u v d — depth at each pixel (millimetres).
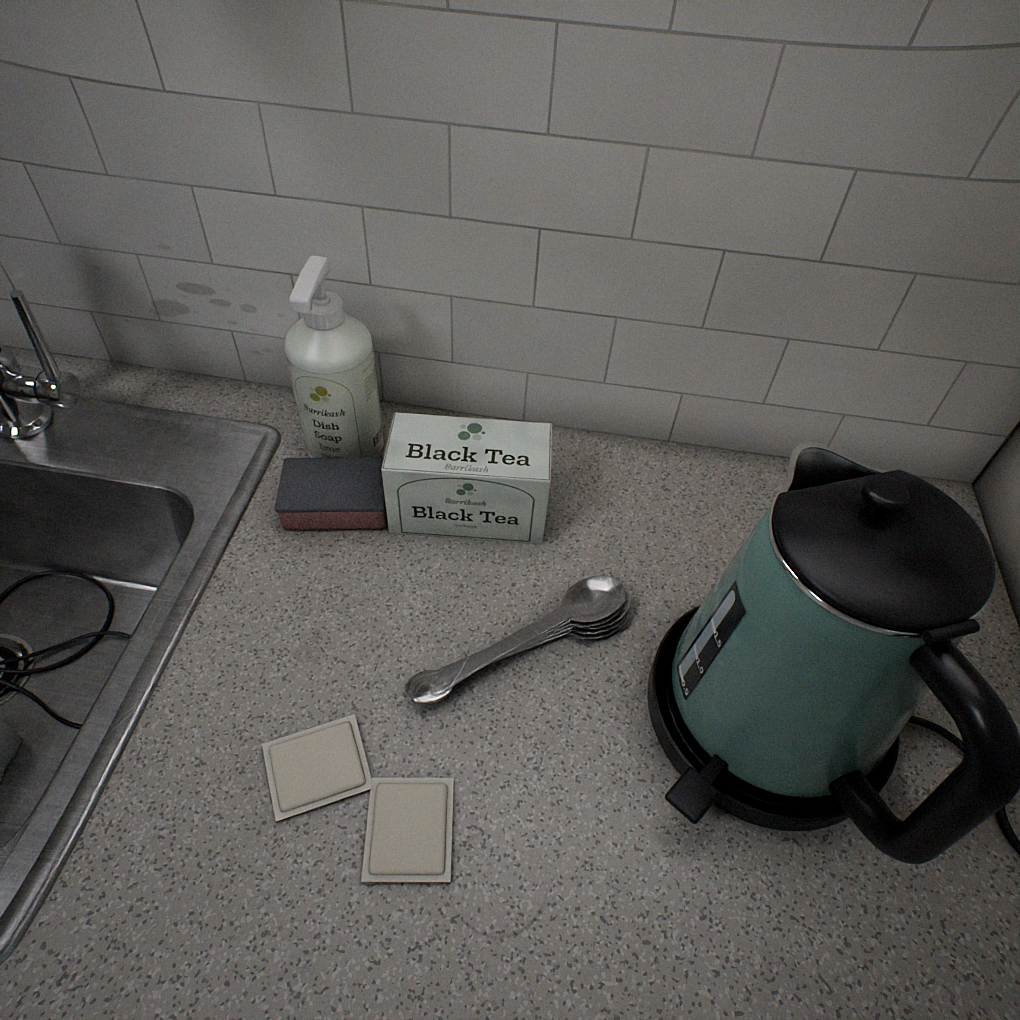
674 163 570
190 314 758
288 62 562
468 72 547
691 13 498
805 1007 464
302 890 494
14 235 722
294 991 458
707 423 752
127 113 613
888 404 700
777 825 523
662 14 501
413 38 536
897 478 448
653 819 532
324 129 595
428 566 665
